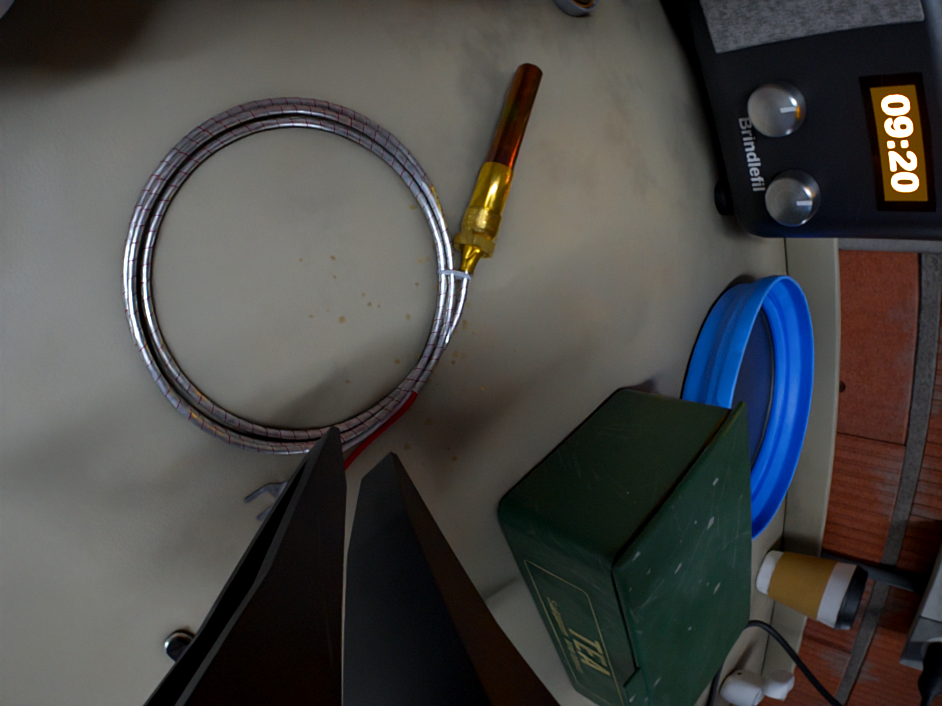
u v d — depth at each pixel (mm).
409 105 149
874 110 174
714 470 174
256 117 117
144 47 99
